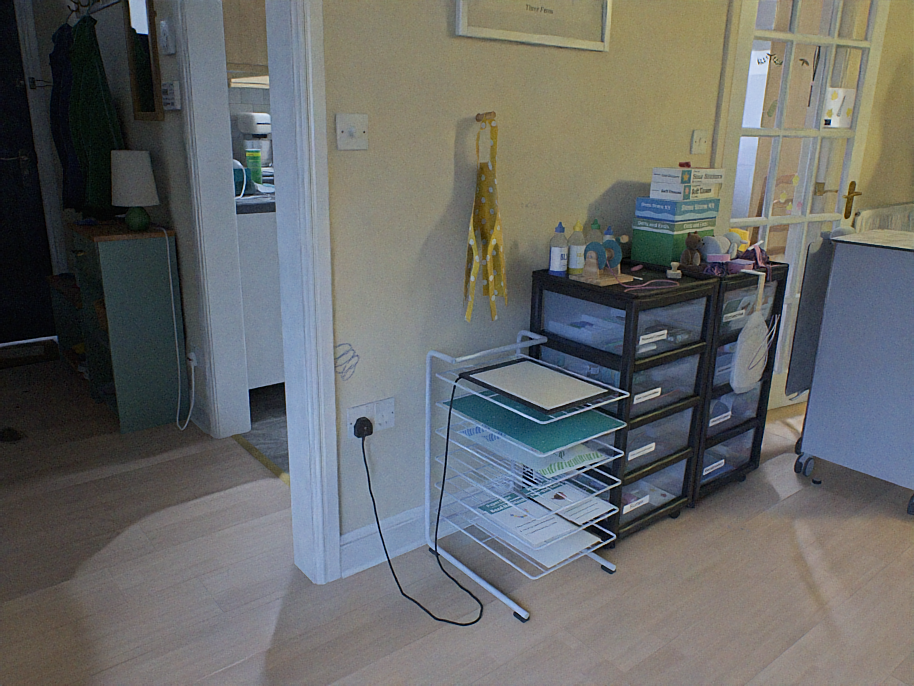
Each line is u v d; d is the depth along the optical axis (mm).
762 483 2605
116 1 2935
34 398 3250
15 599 1902
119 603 1895
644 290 2023
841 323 2472
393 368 1986
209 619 1841
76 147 3190
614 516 2092
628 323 1933
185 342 3023
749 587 2013
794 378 2708
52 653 1714
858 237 2476
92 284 3071
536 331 2224
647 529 2293
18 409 3125
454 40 1857
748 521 2351
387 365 1970
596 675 1680
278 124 1701
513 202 2118
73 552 2112
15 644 1741
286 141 1684
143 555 2104
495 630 1822
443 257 2003
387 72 1759
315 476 1895
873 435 2456
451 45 1855
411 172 1871
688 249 2286
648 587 2004
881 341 2385
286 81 1635
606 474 2004
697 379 2229
